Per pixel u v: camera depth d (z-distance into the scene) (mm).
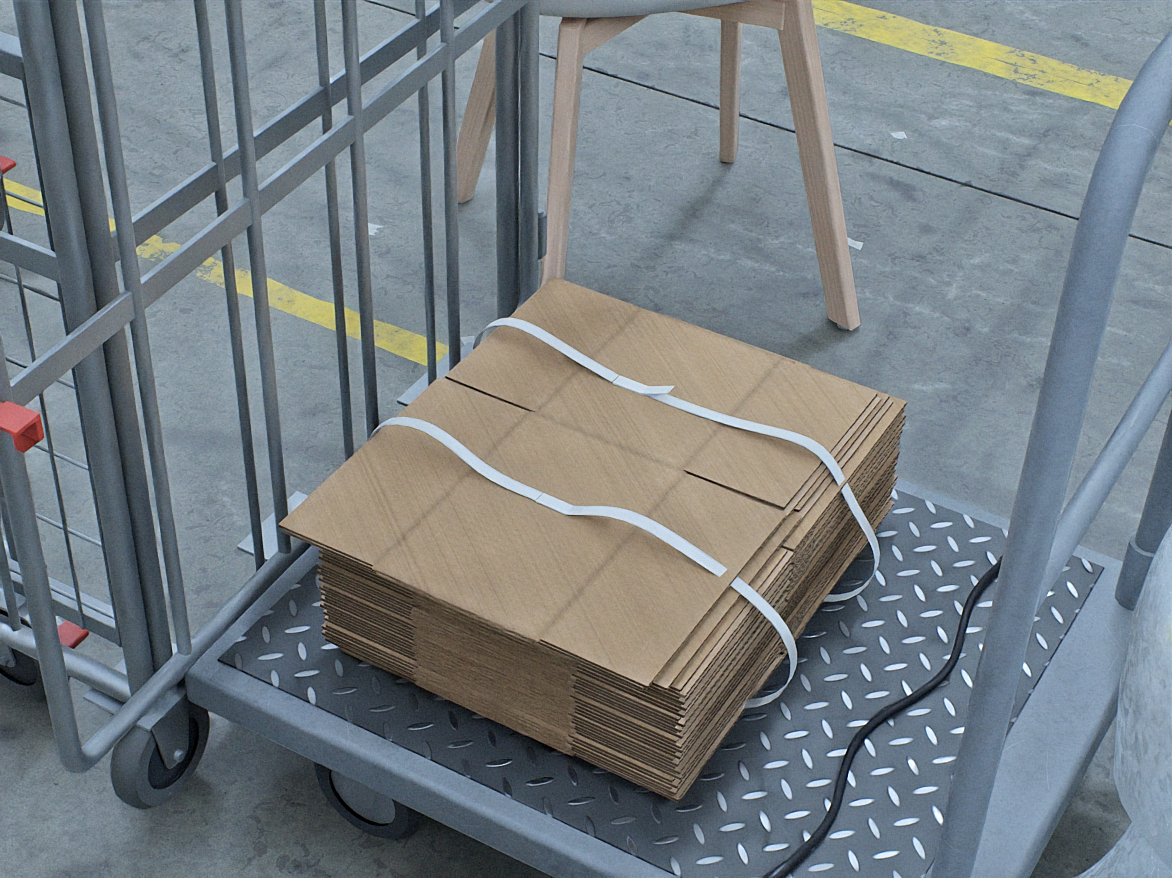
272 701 1874
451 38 1924
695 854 1744
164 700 1928
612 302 2069
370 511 1812
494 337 2017
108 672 1921
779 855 1746
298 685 1886
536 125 2138
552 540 1786
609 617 1714
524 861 1788
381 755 1826
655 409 1935
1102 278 1213
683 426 1916
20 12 1459
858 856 1747
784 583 1825
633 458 1877
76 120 1540
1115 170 1180
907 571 2027
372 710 1864
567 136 2450
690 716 1710
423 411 1924
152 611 1859
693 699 1701
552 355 1997
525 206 2197
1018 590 1376
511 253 2245
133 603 1823
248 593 1917
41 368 1529
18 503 1551
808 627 1962
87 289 1613
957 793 1515
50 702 1688
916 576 2021
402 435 1895
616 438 1899
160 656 1895
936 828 1773
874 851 1751
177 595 1805
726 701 1802
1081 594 2007
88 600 1943
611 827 1765
